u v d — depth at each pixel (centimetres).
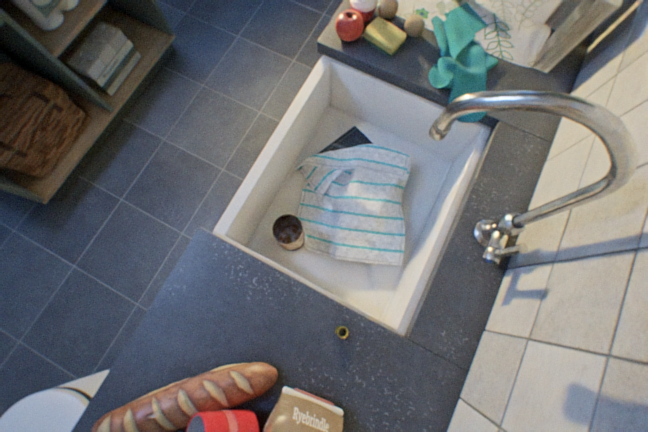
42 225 158.7
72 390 87.8
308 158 88.1
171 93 178.4
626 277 35.7
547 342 42.5
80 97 165.1
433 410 55.7
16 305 148.7
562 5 71.7
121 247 155.6
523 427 39.4
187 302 60.7
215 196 162.2
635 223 38.1
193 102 176.8
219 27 190.2
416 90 74.8
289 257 85.5
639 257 35.3
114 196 162.5
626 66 56.2
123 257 154.3
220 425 47.0
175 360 58.0
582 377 34.9
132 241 156.4
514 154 68.4
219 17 192.2
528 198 65.7
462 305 60.3
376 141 94.3
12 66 140.0
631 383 29.8
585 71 70.3
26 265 153.5
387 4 73.8
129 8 171.1
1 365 142.1
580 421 32.8
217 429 46.2
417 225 87.6
